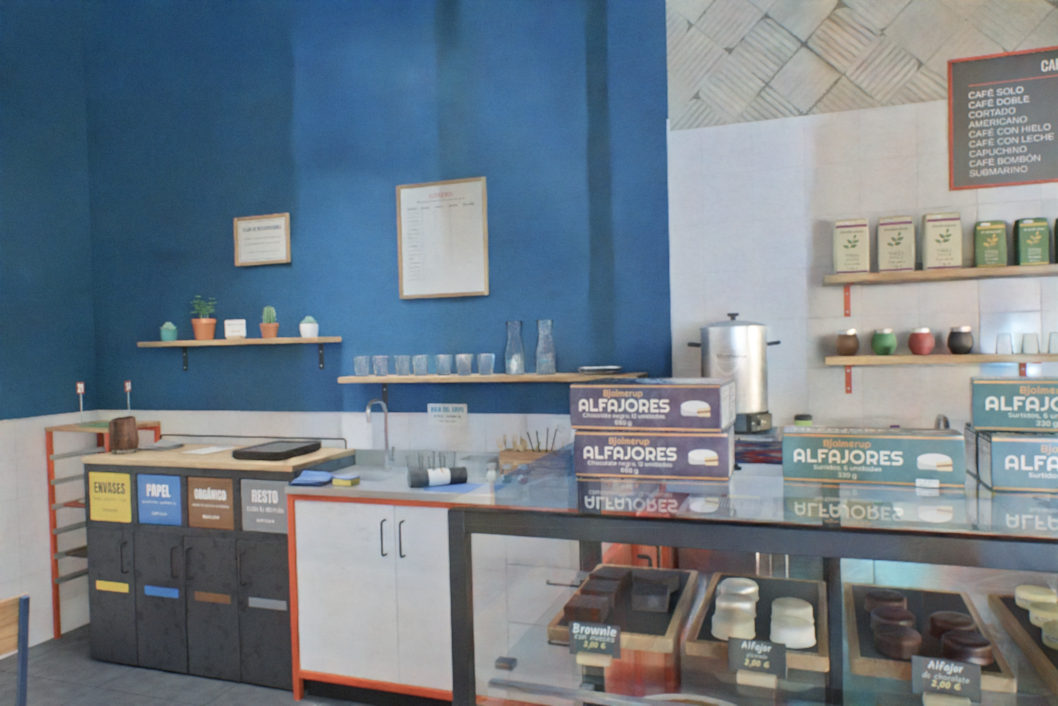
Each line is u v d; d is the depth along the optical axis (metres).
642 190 3.216
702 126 3.125
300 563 3.213
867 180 2.924
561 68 3.318
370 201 3.656
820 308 2.994
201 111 3.977
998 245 2.633
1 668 3.632
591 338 3.310
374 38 3.622
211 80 3.950
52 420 4.025
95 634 3.678
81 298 4.200
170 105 4.045
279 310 3.851
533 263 3.389
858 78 2.924
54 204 4.056
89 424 4.006
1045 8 2.713
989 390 1.045
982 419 1.049
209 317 4.001
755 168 3.060
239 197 3.913
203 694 3.306
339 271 3.726
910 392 2.896
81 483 4.181
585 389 1.174
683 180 3.157
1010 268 2.566
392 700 3.135
